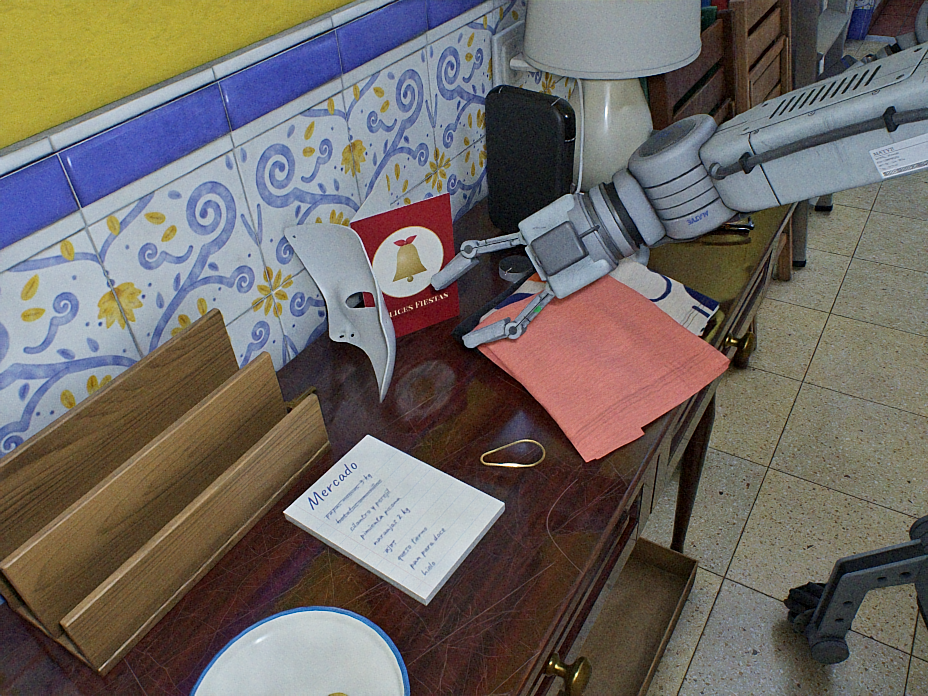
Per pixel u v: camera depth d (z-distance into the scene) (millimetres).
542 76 1098
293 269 755
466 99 939
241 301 706
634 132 959
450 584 559
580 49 854
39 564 503
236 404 622
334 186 772
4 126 490
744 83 1626
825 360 1963
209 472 618
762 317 2124
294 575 575
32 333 537
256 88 637
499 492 625
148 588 532
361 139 787
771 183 509
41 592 511
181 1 573
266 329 747
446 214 746
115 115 540
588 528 591
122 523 554
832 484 1643
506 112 843
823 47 1979
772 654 1352
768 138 489
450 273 650
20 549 492
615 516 599
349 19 717
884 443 1726
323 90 715
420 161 892
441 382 740
